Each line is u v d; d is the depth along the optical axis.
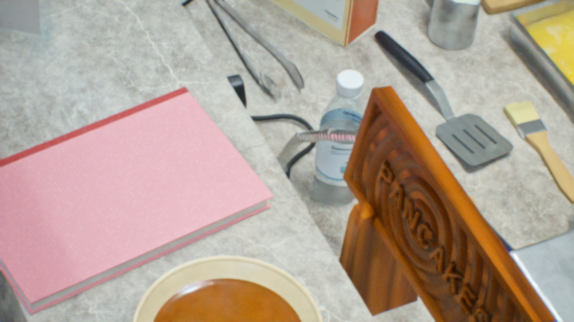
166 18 2.212
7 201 1.943
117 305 1.884
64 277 1.873
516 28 2.398
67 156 1.998
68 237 1.913
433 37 2.414
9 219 1.925
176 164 2.001
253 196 1.975
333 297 1.913
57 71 2.131
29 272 1.875
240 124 2.089
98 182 1.973
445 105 2.321
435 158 1.811
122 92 2.113
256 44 2.395
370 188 1.926
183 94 2.082
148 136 2.029
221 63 2.364
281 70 2.362
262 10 2.445
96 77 2.128
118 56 2.157
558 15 2.460
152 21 2.206
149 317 1.801
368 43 2.413
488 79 2.379
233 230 1.970
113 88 2.117
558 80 2.352
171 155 2.010
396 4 2.474
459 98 2.349
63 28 2.185
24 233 1.912
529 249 1.972
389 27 2.439
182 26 2.204
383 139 1.884
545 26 2.443
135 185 1.974
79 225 1.926
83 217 1.935
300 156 2.241
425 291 1.851
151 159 2.004
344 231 2.167
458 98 2.349
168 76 2.139
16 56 2.144
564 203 2.227
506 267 1.712
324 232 2.163
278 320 1.818
